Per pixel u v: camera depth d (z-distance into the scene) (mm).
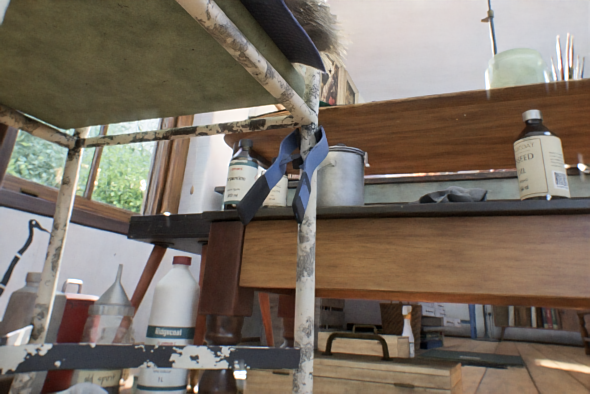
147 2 383
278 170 510
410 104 897
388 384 708
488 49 4732
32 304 788
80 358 400
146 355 419
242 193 914
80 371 847
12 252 1451
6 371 380
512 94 836
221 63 470
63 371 931
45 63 490
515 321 5747
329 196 837
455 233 741
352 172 854
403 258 755
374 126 992
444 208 736
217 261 866
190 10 355
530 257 690
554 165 749
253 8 443
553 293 663
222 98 547
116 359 409
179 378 814
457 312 6041
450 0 4044
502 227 720
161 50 452
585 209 667
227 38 390
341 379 735
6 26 428
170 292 853
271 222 865
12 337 463
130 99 564
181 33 422
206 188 2451
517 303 997
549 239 690
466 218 743
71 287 1634
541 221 703
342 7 4201
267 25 468
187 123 2567
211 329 826
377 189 2151
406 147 1103
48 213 1569
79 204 1881
